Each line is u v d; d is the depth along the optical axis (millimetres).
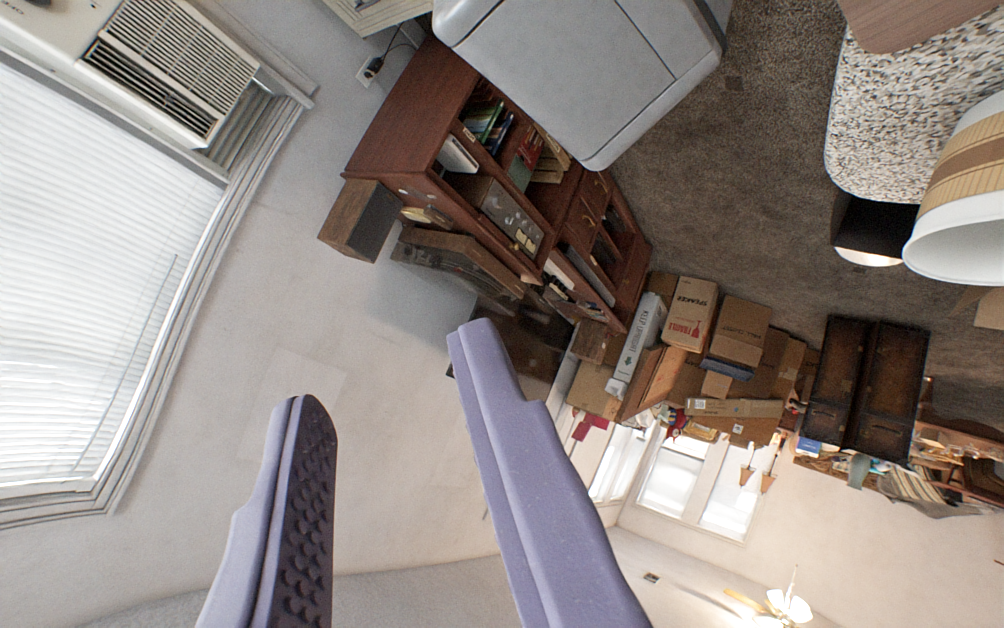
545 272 2223
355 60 1512
